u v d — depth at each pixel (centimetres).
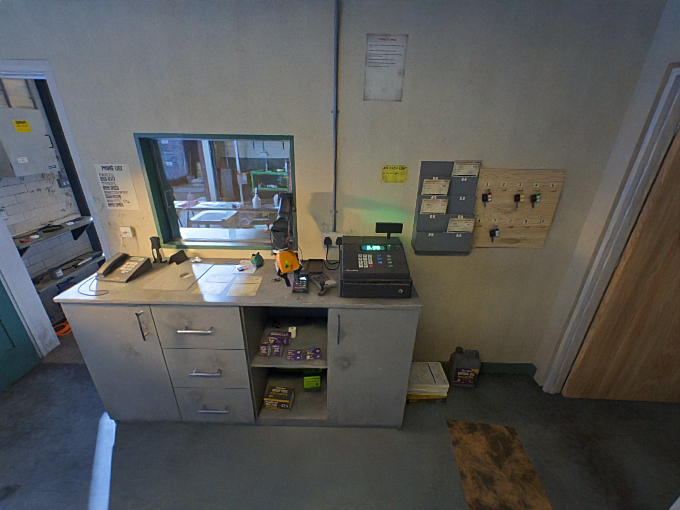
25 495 147.1
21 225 244.3
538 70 147.1
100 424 182.6
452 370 209.2
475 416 191.6
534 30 140.6
